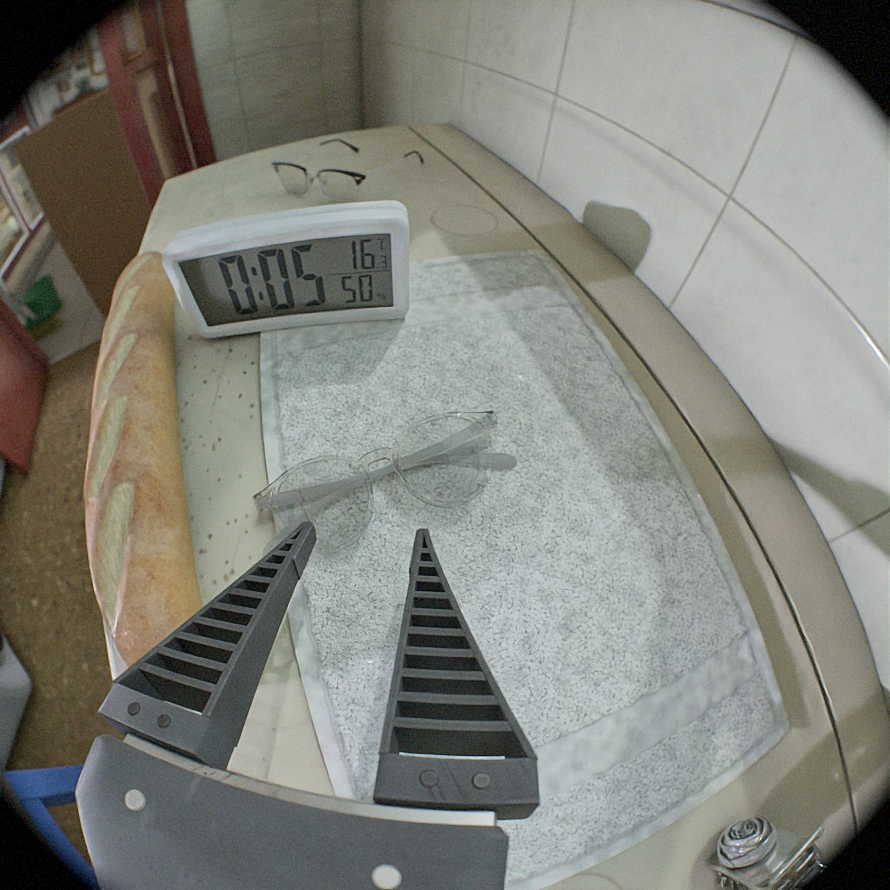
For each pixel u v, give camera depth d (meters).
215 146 0.878
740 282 0.245
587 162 0.341
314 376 0.258
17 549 0.833
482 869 0.053
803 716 0.162
